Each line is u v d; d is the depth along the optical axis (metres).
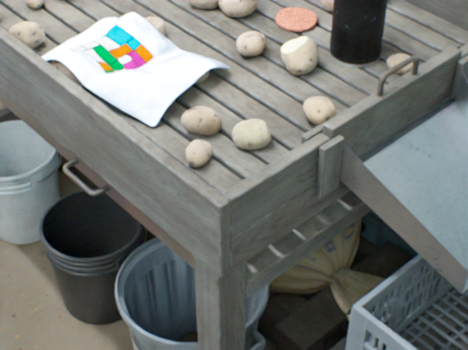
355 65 1.562
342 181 1.334
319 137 1.279
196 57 1.524
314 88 1.515
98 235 2.226
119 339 2.109
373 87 1.517
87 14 1.731
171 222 1.303
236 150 1.382
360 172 1.299
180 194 1.236
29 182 2.207
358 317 1.387
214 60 1.532
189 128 1.393
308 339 1.936
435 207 1.369
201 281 1.326
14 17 1.713
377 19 1.507
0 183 2.178
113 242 2.237
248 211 1.220
